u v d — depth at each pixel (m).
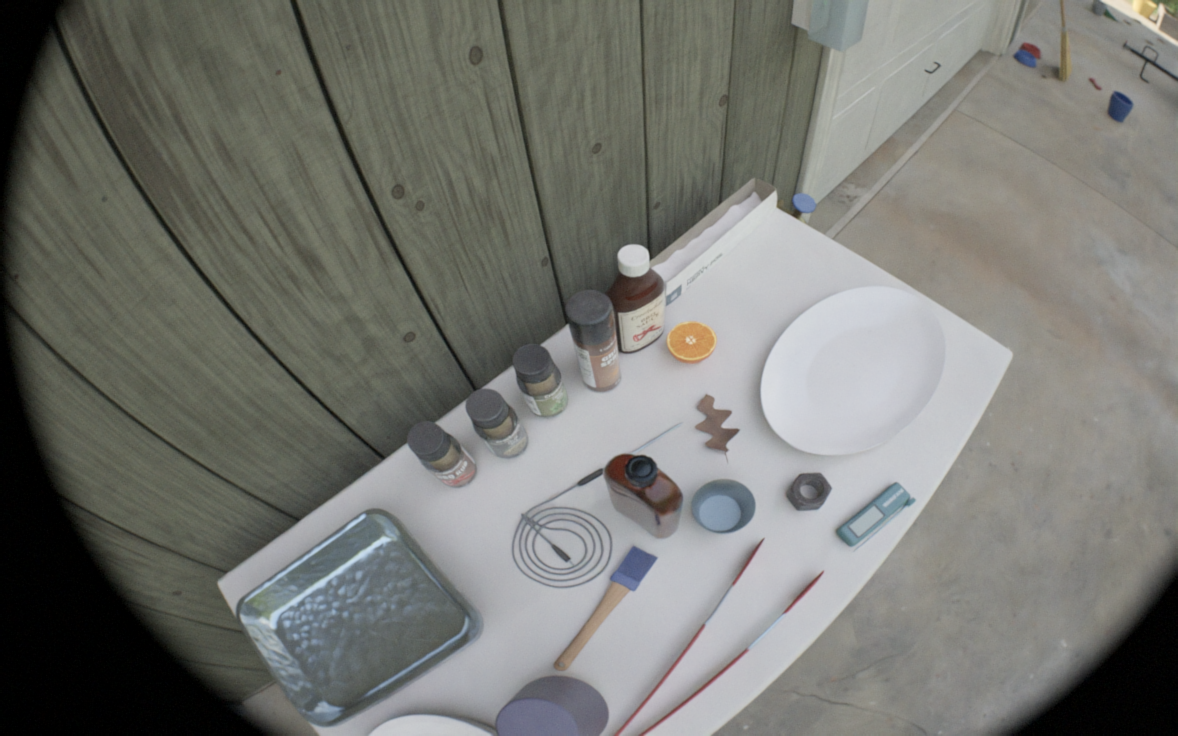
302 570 0.551
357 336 0.645
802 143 1.315
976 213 2.080
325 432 0.680
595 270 0.966
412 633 0.539
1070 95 2.840
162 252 0.388
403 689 0.488
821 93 1.198
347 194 0.532
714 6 0.787
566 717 0.363
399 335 0.701
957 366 0.808
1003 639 0.969
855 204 2.124
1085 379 1.507
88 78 0.255
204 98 0.357
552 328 0.969
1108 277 1.809
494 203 0.704
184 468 0.500
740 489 0.671
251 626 0.474
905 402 0.761
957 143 2.411
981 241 1.972
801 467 0.718
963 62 2.911
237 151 0.410
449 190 0.637
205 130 0.373
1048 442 1.375
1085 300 1.740
